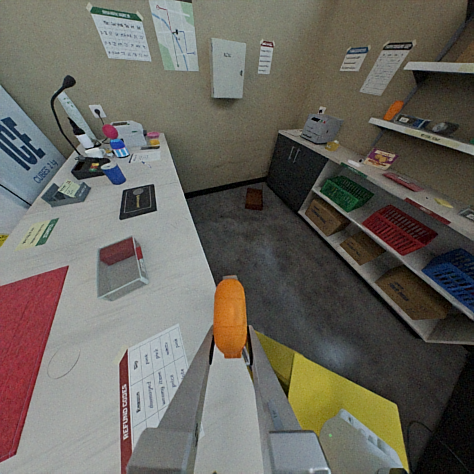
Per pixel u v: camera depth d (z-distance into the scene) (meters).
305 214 1.829
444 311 0.916
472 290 0.750
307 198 1.690
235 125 1.565
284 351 0.978
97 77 0.899
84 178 0.726
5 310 0.320
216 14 0.909
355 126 1.296
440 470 0.603
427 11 0.759
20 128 0.788
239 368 0.293
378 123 0.964
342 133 1.418
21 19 0.641
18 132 0.770
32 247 0.445
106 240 0.484
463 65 0.609
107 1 0.711
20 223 0.508
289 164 1.729
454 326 0.933
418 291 1.007
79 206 0.589
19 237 0.466
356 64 1.133
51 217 0.538
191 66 1.059
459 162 0.838
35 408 0.231
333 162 1.345
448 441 0.672
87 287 0.378
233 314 0.108
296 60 1.313
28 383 0.247
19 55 0.710
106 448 0.211
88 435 0.218
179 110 1.247
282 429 0.056
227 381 0.278
